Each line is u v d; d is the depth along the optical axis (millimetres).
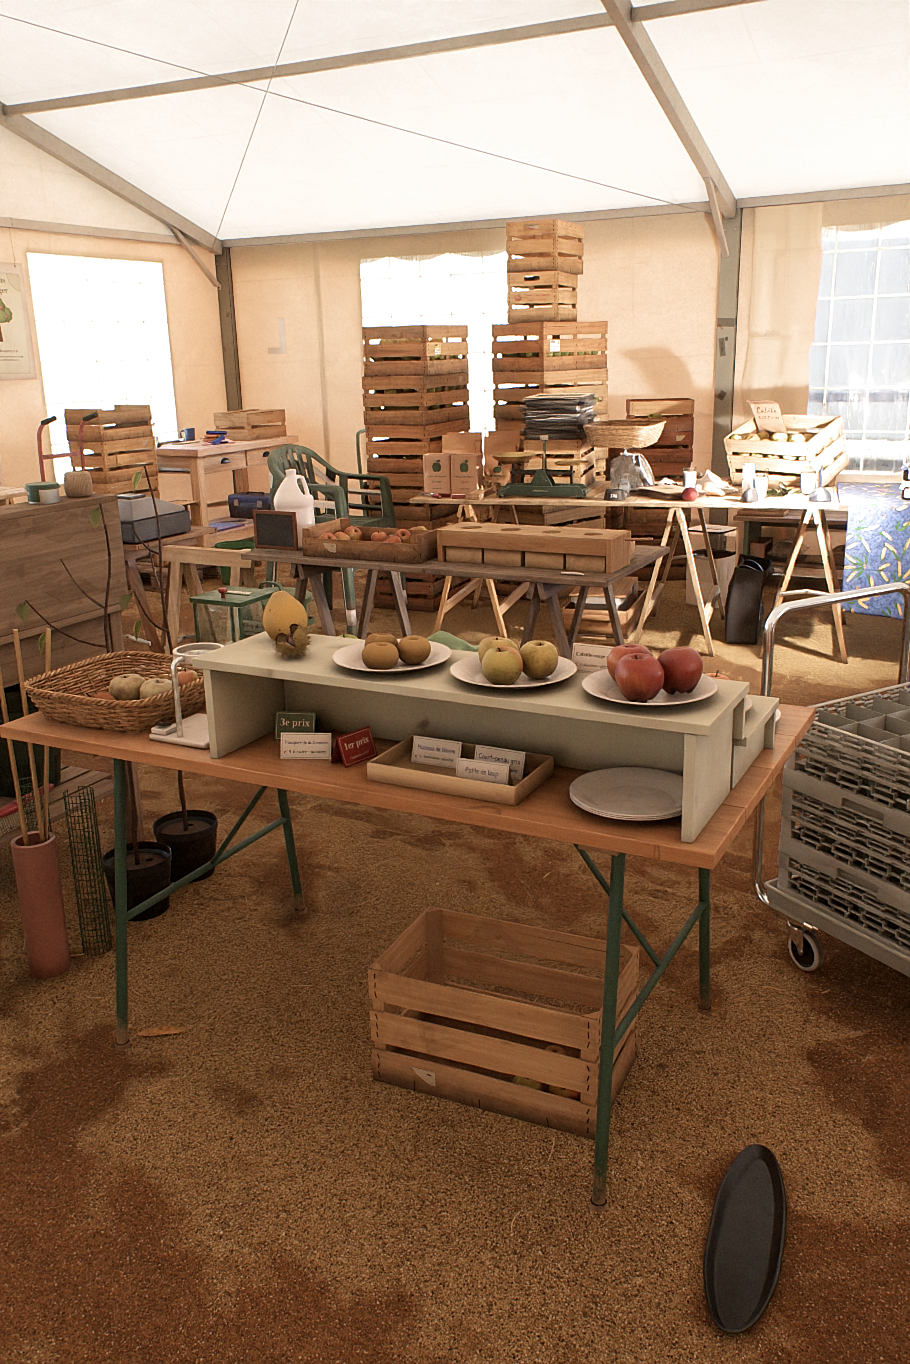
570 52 5666
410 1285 1945
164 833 3358
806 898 2775
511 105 6217
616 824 1878
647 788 2006
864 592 2858
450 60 5863
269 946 3040
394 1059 2439
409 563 4163
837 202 6826
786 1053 2538
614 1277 1951
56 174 7469
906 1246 2007
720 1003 2731
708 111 6076
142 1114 2393
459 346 6744
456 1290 1933
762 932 3049
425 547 4181
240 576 4600
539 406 5904
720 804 1942
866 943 2610
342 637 2310
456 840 3654
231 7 5620
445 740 2136
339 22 5646
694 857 1779
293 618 2243
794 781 2741
